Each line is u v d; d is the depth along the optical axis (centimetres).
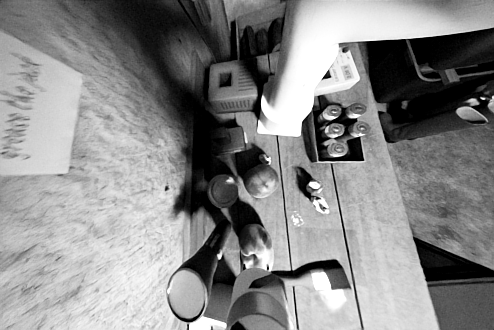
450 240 75.0
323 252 25.7
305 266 25.9
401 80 78.6
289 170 30.1
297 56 12.7
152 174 19.8
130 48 17.6
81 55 12.4
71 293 10.7
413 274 22.1
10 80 8.5
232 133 30.4
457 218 76.0
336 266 24.4
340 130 23.4
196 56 35.4
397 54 79.9
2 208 8.0
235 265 29.0
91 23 13.3
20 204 8.7
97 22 13.9
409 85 75.3
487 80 70.4
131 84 17.4
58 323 9.9
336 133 23.5
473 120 57.7
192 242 26.7
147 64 20.3
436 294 45.3
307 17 9.7
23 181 8.8
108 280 13.3
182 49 31.5
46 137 9.8
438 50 62.8
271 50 95.5
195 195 29.4
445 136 84.2
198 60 36.6
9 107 8.4
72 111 11.4
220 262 29.9
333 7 8.7
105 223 13.4
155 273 19.1
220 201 28.3
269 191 23.7
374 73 96.9
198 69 36.2
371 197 25.5
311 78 15.0
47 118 10.0
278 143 31.9
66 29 11.5
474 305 42.9
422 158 84.9
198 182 31.4
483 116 55.2
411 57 71.7
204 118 38.1
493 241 71.1
